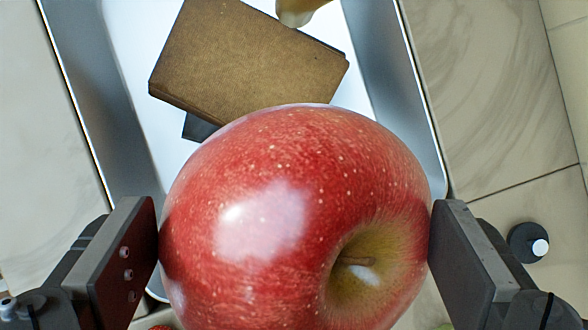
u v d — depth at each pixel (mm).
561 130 464
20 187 406
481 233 102
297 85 514
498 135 456
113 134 482
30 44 399
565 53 437
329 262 100
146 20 587
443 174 455
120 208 109
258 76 509
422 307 459
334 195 97
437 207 117
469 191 457
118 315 96
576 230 474
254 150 104
